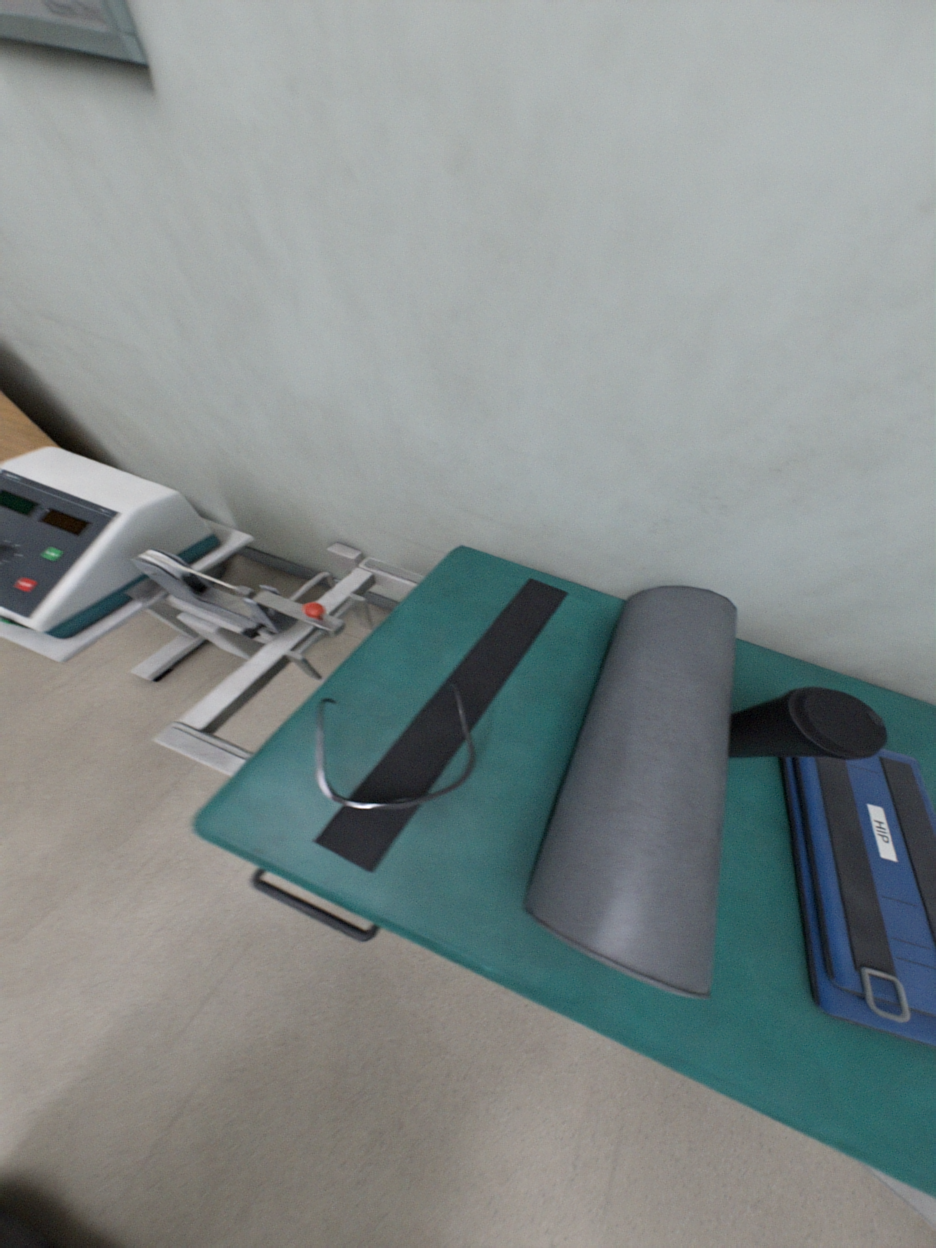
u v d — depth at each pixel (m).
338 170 0.379
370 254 0.431
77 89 0.401
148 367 0.729
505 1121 0.677
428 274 0.427
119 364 0.753
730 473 0.492
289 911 0.816
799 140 0.272
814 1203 0.661
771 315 0.353
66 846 0.839
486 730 0.496
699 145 0.289
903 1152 0.317
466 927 0.373
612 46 0.267
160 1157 0.615
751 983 0.371
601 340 0.419
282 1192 0.608
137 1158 0.612
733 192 0.302
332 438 0.709
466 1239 0.601
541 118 0.305
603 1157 0.665
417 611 0.600
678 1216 0.637
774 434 0.435
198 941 0.772
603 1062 0.734
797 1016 0.360
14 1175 0.590
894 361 0.349
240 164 0.404
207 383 0.707
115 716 1.015
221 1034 0.701
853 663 0.709
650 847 0.310
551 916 0.303
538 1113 0.687
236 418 0.762
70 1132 0.619
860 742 0.363
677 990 0.260
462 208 0.369
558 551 0.746
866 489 0.449
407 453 0.672
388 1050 0.712
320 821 0.413
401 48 0.301
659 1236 0.623
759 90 0.261
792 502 0.494
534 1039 0.742
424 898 0.383
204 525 0.696
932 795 0.511
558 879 0.321
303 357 0.581
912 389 0.361
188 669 1.117
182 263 0.523
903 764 0.497
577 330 0.420
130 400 0.844
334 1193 0.613
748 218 0.310
